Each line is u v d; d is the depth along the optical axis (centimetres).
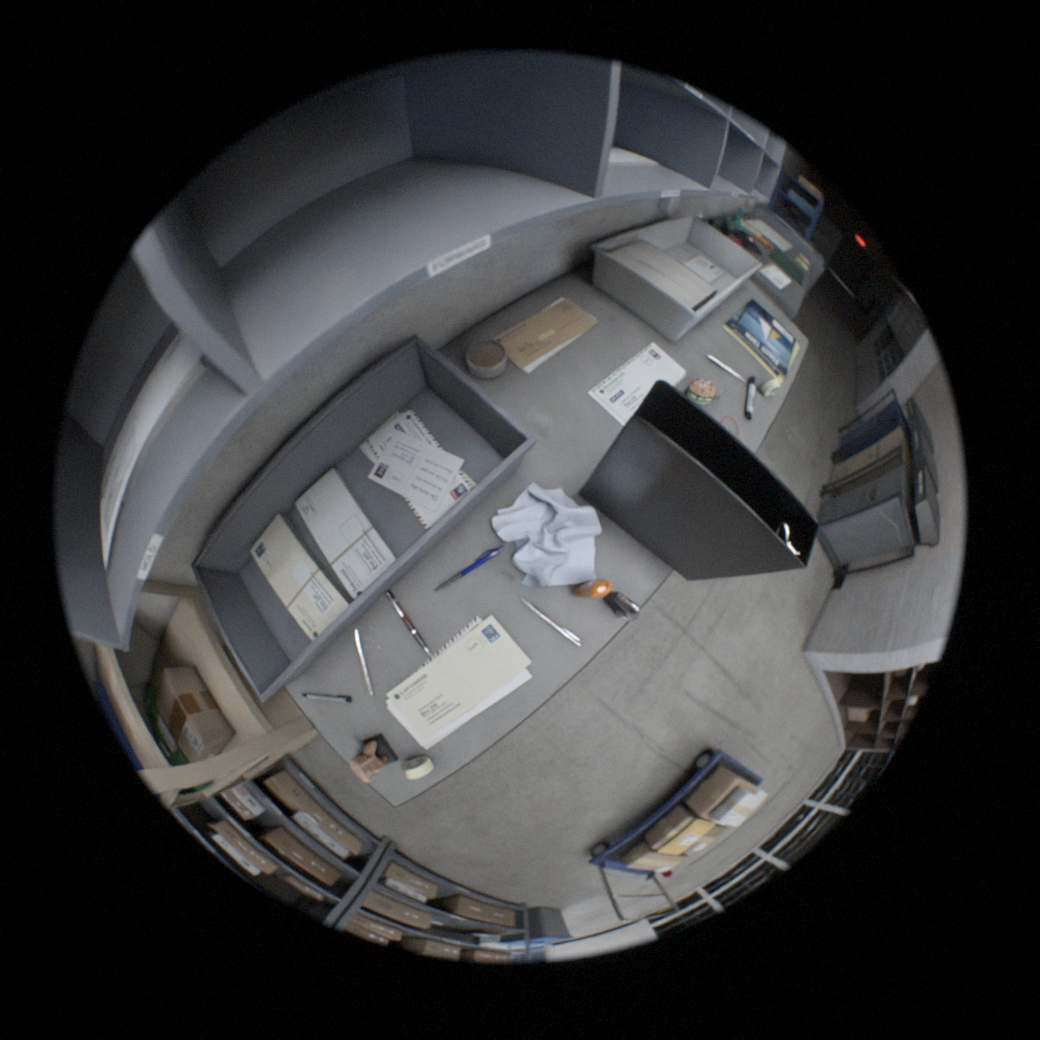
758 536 29.6
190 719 30.1
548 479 59.2
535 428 61.6
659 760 119.4
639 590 54.3
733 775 85.2
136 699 28.1
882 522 88.1
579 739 124.3
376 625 52.8
